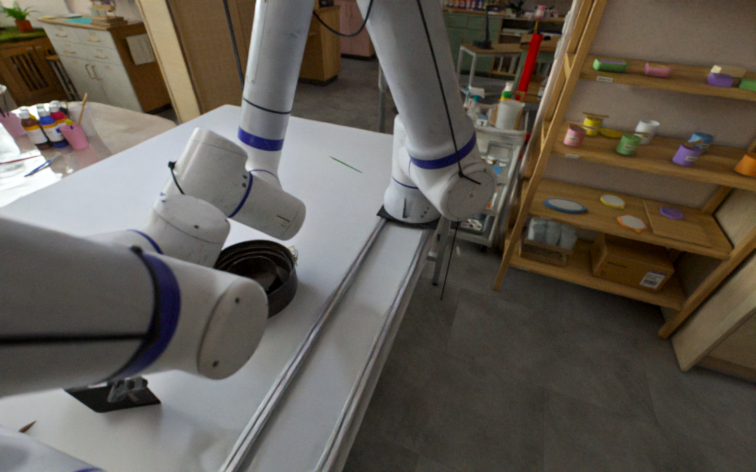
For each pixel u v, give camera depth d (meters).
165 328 0.249
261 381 0.668
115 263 0.220
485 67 5.392
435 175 0.763
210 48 2.538
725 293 1.505
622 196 1.793
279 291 0.758
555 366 1.647
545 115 1.692
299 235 1.011
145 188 1.172
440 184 0.774
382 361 0.711
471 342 1.732
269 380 0.671
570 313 1.898
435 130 0.686
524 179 1.892
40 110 1.481
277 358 0.707
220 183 0.601
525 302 1.947
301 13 0.614
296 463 0.564
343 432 0.584
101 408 0.600
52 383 0.194
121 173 1.241
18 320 0.161
